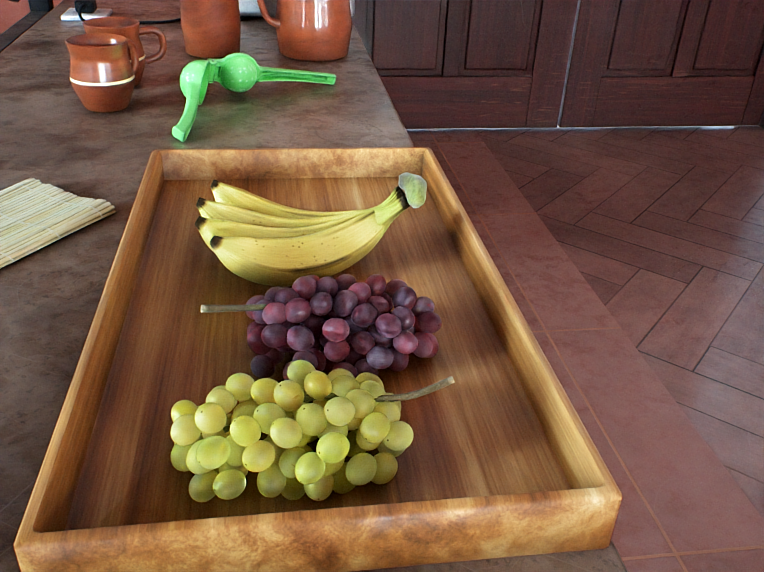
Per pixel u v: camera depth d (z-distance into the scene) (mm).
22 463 444
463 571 391
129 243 605
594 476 403
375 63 2694
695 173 2585
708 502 1265
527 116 2876
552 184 2449
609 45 2793
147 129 953
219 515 406
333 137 957
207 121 990
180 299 593
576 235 2128
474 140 2788
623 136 2896
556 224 2186
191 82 1004
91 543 351
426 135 2815
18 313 580
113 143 905
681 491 1284
